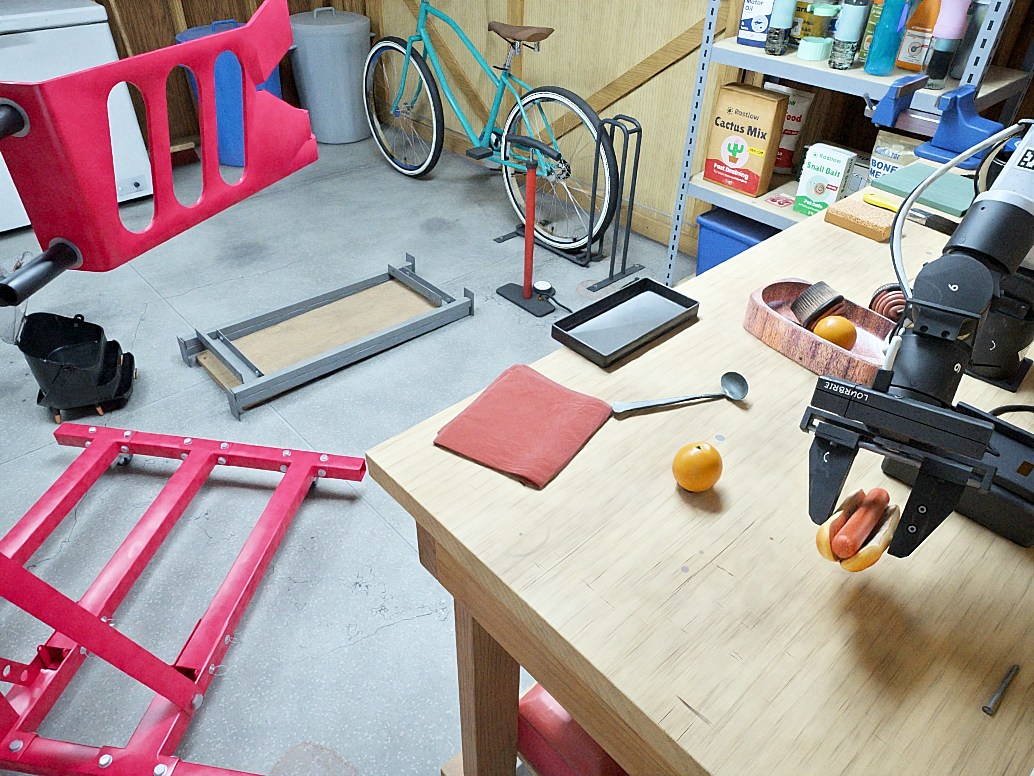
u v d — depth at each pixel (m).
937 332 0.587
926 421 0.535
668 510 0.717
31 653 1.561
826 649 0.597
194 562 1.762
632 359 0.925
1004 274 0.606
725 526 0.702
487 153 3.032
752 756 0.526
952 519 0.714
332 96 3.967
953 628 0.615
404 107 3.588
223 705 1.476
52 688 1.378
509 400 0.841
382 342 2.457
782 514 0.716
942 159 1.510
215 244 3.118
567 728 1.087
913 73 1.922
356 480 1.872
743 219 2.470
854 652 0.595
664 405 0.841
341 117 4.056
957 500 0.572
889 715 0.552
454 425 0.803
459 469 0.758
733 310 1.026
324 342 2.476
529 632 0.719
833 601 0.635
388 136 4.271
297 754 1.400
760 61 2.051
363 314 2.625
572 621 0.614
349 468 1.852
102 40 3.015
